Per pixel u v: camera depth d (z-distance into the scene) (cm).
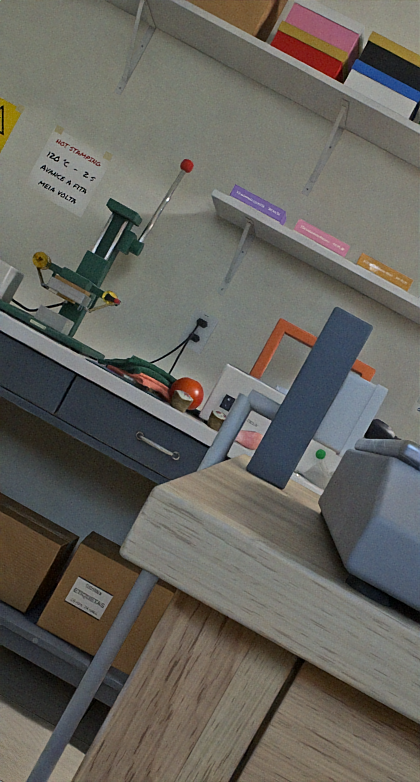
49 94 316.8
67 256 317.8
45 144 317.3
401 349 312.2
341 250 290.2
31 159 317.7
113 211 289.1
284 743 49.2
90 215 317.0
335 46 287.3
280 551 46.5
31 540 269.8
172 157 315.0
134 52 314.9
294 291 313.7
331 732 49.0
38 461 320.0
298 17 288.6
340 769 49.0
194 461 253.7
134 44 314.8
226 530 45.9
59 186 317.3
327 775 49.1
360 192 311.7
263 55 287.0
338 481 79.7
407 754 48.8
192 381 263.0
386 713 48.8
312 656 45.8
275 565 45.8
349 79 286.4
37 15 316.5
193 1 285.3
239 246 302.6
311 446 266.6
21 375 255.9
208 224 314.8
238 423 100.0
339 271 296.3
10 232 318.7
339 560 57.8
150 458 254.4
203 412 268.1
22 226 318.4
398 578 46.4
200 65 313.7
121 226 289.1
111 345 317.7
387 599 47.4
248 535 46.0
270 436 95.6
